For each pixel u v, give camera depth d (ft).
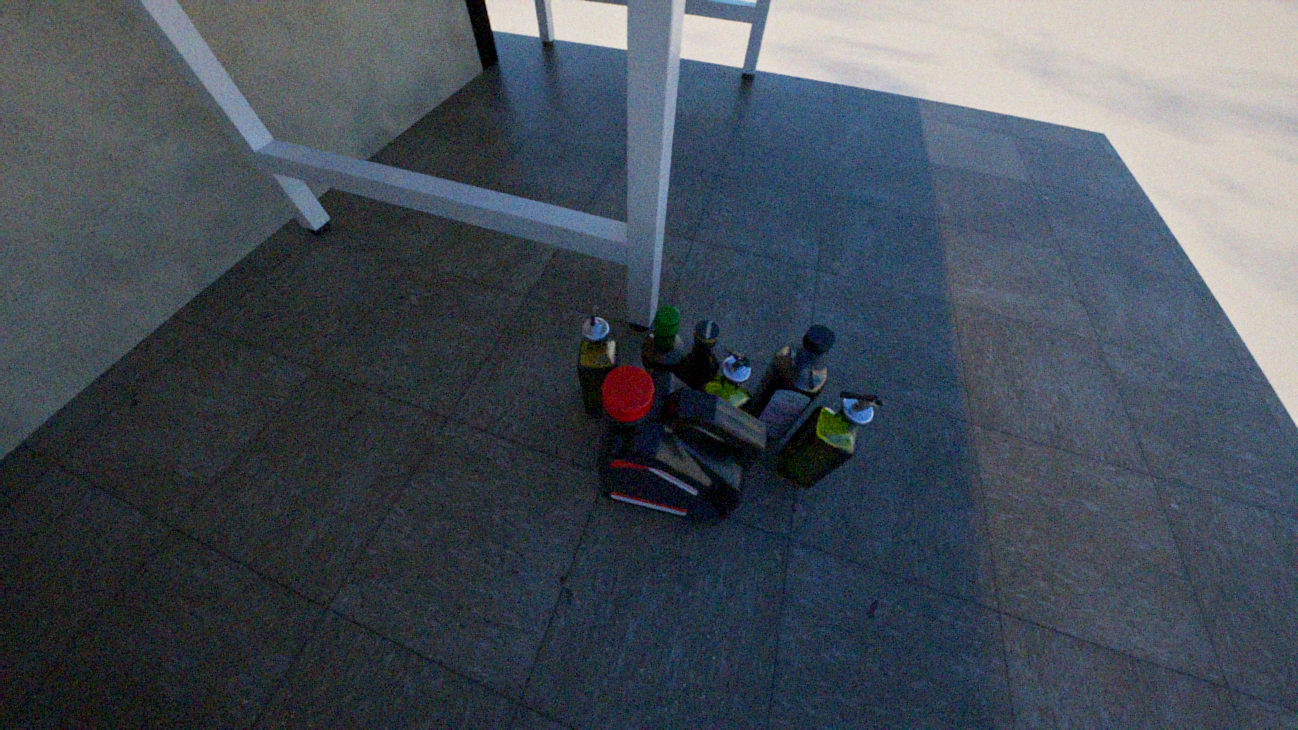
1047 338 2.739
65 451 2.178
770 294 2.925
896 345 2.683
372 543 1.953
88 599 1.783
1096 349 2.692
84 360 2.376
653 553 1.951
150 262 2.556
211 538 1.947
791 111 4.530
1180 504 2.103
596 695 1.644
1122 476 2.190
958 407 2.424
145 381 2.442
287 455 2.194
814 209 3.505
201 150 2.649
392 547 1.945
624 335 2.695
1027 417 2.392
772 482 2.154
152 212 2.499
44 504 2.014
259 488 2.090
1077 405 2.443
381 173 2.465
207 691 1.615
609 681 1.671
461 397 2.415
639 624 1.787
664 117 1.540
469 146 4.007
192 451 2.195
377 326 2.709
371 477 2.135
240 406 2.357
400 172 2.472
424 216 3.374
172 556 1.897
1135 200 3.712
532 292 2.901
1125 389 2.513
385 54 3.725
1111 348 2.699
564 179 3.700
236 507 2.033
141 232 2.475
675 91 1.573
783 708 1.627
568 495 2.101
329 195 3.531
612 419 1.426
